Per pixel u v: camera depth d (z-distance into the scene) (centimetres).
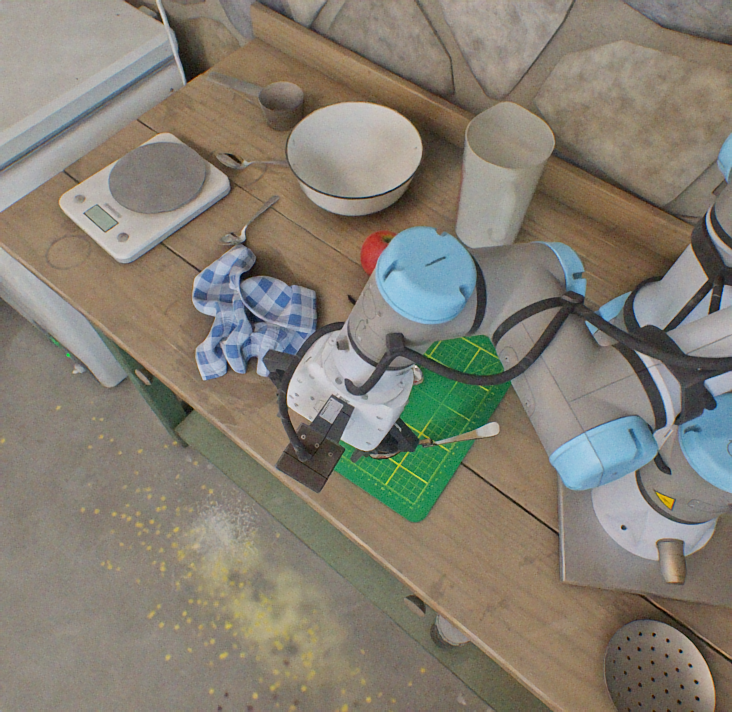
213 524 159.7
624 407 37.7
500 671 130.5
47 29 124.3
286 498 148.8
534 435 77.6
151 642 146.2
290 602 150.4
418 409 79.0
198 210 94.7
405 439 57.4
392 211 96.0
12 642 146.5
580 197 93.5
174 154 97.9
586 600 68.1
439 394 80.1
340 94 109.6
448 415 78.6
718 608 67.7
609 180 92.3
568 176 92.3
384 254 39.2
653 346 35.5
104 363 165.6
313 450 49.3
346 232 94.0
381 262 39.4
